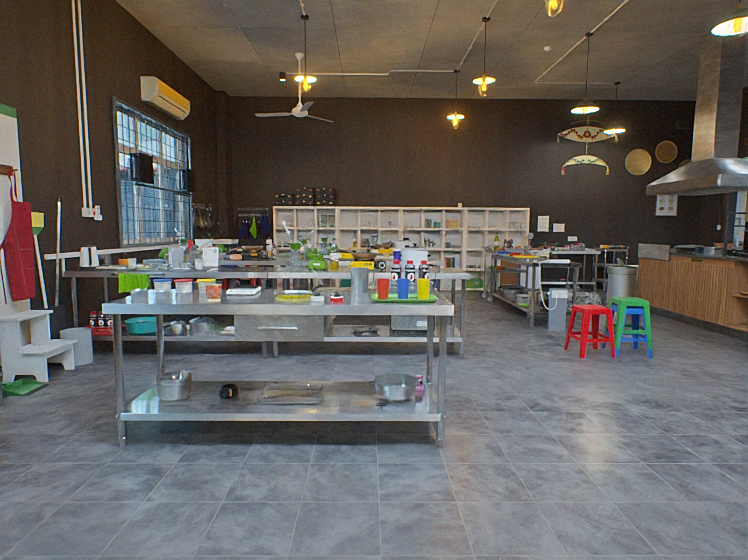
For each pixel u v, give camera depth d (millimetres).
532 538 1836
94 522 1918
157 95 5990
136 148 6031
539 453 2534
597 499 2105
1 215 3697
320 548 1771
